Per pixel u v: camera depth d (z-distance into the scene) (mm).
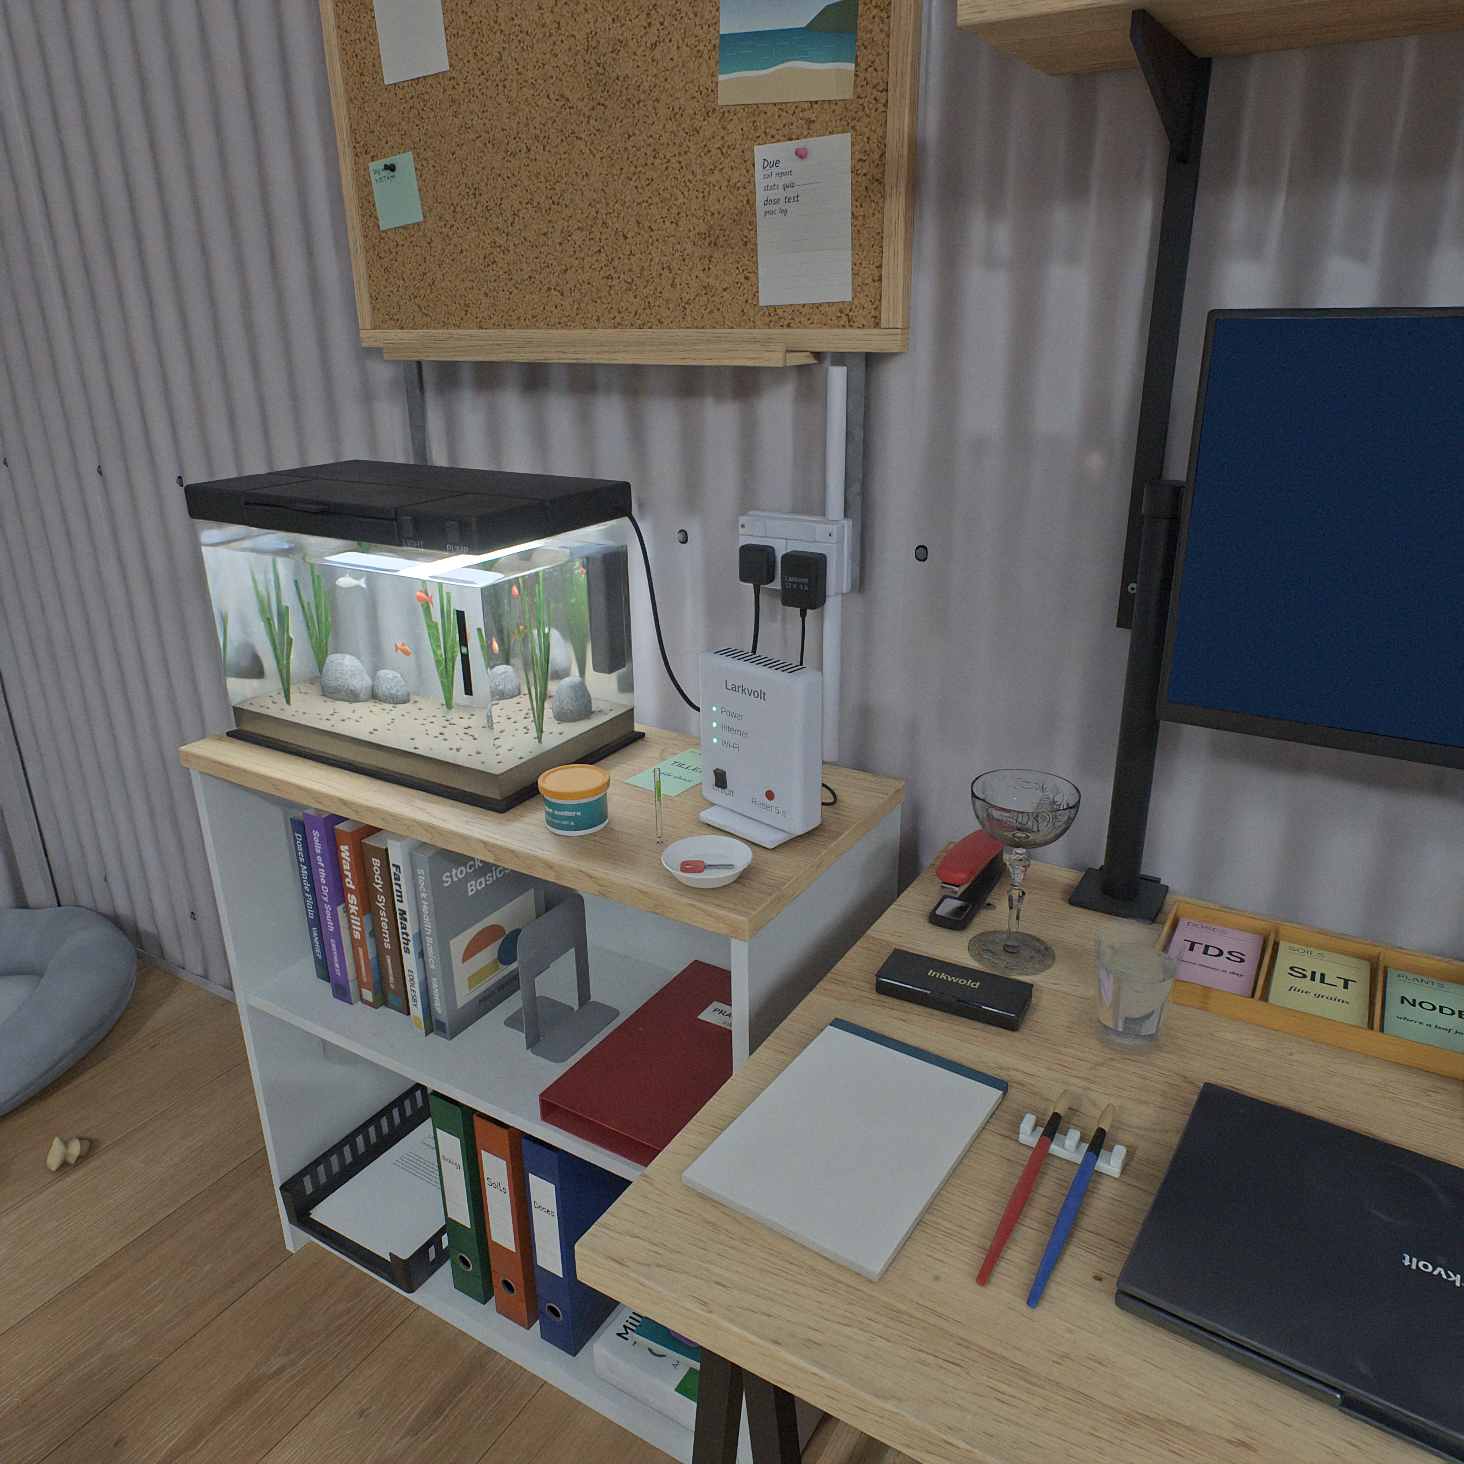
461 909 1351
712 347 1127
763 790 1089
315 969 1530
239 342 1640
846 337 1107
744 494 1273
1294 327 785
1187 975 959
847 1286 673
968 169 1027
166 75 1553
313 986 1491
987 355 1080
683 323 1205
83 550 2030
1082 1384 610
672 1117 1190
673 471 1315
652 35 1122
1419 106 856
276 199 1500
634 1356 1322
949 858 1063
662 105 1140
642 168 1173
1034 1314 653
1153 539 966
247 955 1474
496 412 1411
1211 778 1096
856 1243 694
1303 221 913
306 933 1552
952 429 1110
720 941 1452
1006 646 1154
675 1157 777
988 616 1168
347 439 1572
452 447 1475
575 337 1277
